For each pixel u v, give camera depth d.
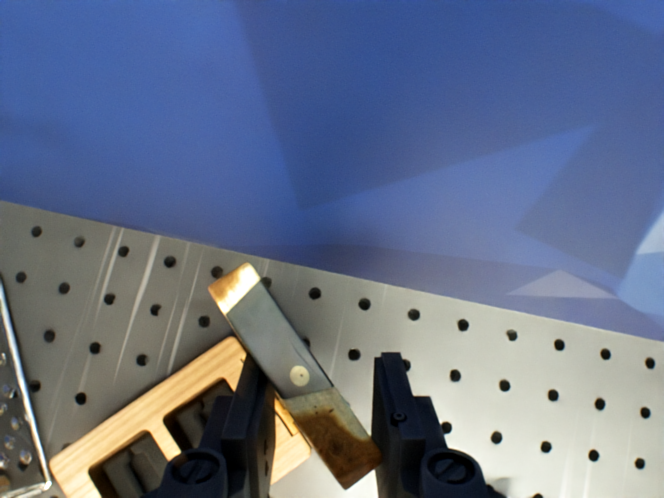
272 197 0.155
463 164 0.105
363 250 0.196
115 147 0.140
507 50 0.067
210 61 0.086
